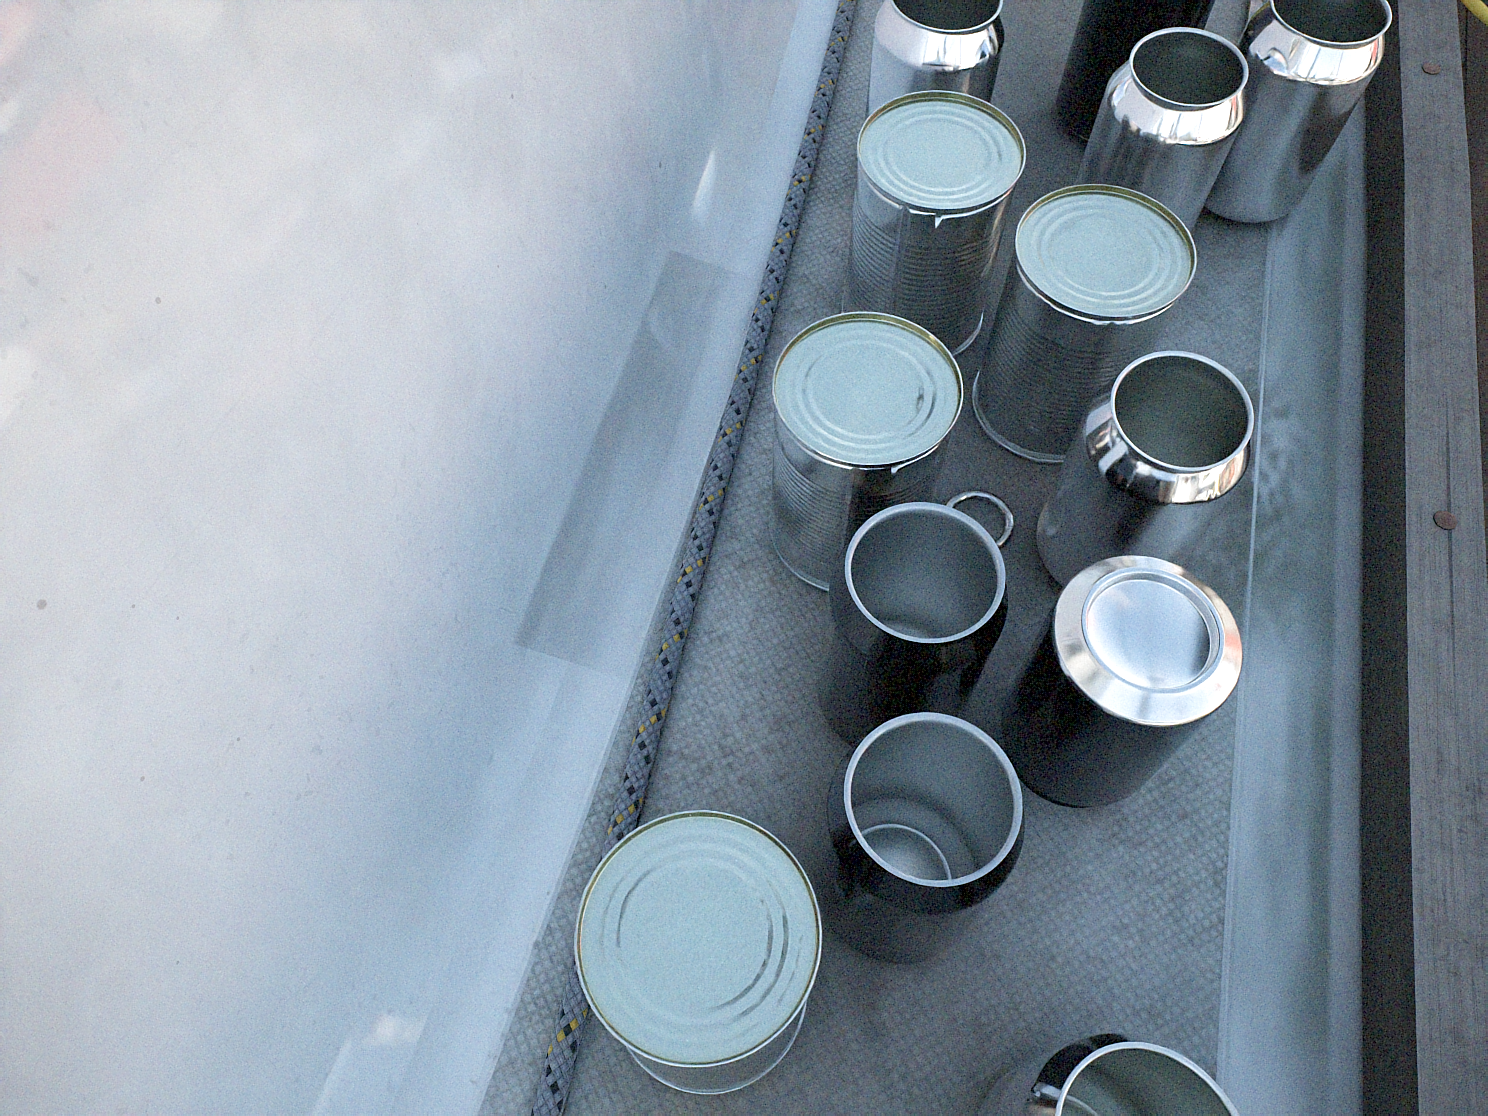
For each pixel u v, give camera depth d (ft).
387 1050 1.427
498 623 1.625
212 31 1.060
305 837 1.302
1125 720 1.263
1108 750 1.342
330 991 1.379
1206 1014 1.458
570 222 1.696
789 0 2.419
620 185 1.836
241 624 1.171
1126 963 1.487
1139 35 1.977
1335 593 1.748
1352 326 2.000
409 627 1.434
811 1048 1.438
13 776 0.959
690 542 1.758
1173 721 1.255
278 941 1.283
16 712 0.954
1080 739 1.353
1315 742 1.633
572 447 1.769
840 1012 1.458
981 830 1.446
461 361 1.473
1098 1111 1.398
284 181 1.158
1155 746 1.316
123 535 1.027
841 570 1.364
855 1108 1.405
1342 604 1.739
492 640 1.614
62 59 0.930
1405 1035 1.333
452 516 1.493
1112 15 1.977
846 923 1.386
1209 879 1.539
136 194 1.002
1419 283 1.853
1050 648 1.315
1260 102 1.891
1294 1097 1.413
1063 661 1.290
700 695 1.667
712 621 1.726
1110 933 1.505
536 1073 1.425
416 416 1.399
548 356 1.675
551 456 1.715
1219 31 2.378
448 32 1.379
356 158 1.251
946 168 1.696
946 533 1.445
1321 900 1.526
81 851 1.029
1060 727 1.368
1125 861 1.551
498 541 1.604
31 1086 1.015
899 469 1.452
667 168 1.997
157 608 1.072
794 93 2.294
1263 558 1.777
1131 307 1.563
